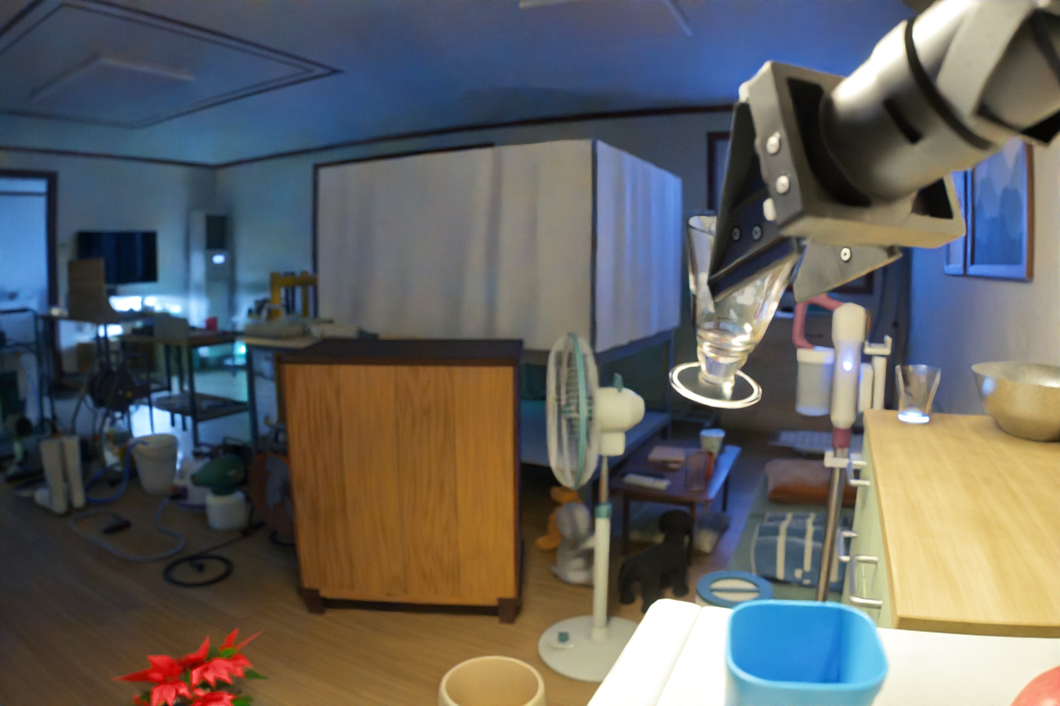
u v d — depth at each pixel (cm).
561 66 368.3
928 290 316.7
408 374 183.8
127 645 160.1
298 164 630.3
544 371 520.6
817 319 397.7
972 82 17.2
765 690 20.2
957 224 25.9
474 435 185.8
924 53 19.1
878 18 257.4
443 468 186.8
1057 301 120.5
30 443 347.8
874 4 242.4
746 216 30.4
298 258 640.3
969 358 211.2
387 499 187.7
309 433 185.3
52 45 255.3
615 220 282.4
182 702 120.0
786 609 25.8
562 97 443.5
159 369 594.5
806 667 25.5
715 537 251.4
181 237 653.6
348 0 257.6
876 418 108.5
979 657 33.4
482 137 538.0
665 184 344.6
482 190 282.1
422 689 158.1
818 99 25.6
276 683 154.3
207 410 345.8
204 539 242.1
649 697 33.7
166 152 581.4
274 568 223.2
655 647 38.9
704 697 33.4
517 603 191.8
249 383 298.7
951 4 17.8
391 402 184.6
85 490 276.8
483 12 280.5
